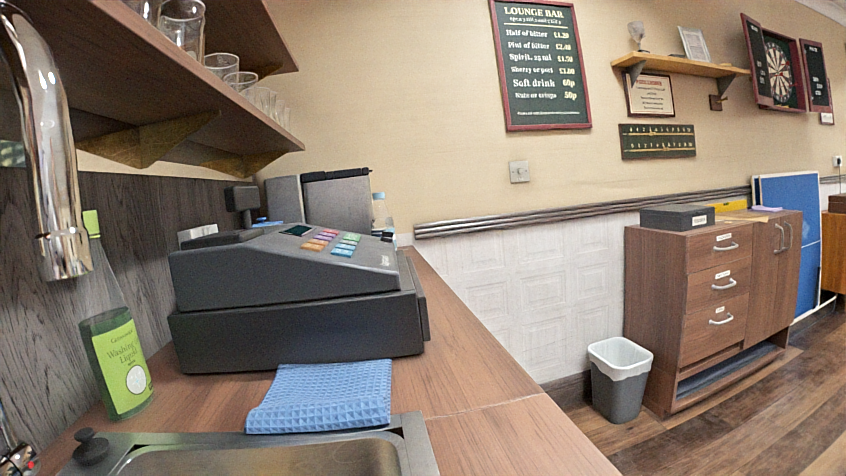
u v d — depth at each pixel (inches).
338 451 11.97
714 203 68.16
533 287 61.45
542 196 60.04
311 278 17.65
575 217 60.68
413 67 54.06
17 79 3.54
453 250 58.19
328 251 19.79
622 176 62.67
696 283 48.57
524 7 55.72
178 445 11.12
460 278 58.88
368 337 17.95
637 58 54.81
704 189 67.16
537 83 57.49
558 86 58.22
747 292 51.77
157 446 10.88
